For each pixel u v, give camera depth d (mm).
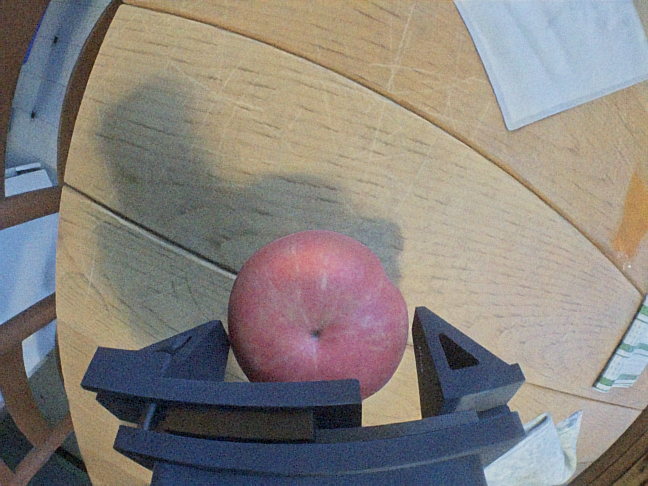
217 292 213
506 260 205
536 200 191
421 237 200
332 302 107
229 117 176
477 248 202
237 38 160
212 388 71
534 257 205
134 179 187
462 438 55
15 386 255
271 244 127
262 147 182
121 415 79
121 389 68
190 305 217
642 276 213
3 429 1113
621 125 168
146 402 70
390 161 185
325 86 171
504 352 233
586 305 220
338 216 196
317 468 53
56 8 681
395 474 53
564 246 202
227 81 169
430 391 103
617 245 202
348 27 159
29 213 234
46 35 717
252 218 196
